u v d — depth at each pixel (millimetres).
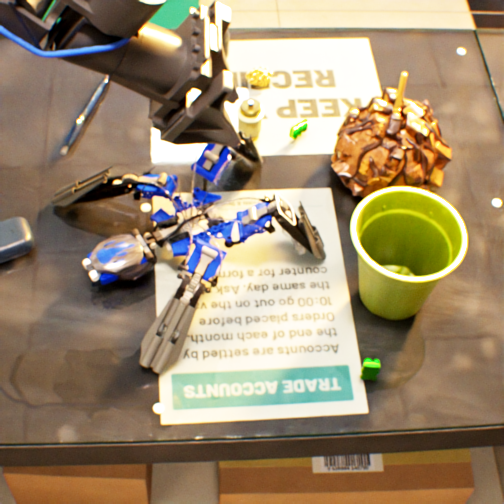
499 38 1342
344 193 1158
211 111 892
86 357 1011
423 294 993
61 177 1154
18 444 949
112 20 779
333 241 1114
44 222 1113
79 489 1345
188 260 1014
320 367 1016
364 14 2915
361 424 980
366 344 1036
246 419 977
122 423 969
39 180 1150
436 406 995
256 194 1150
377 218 1020
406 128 1077
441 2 2971
